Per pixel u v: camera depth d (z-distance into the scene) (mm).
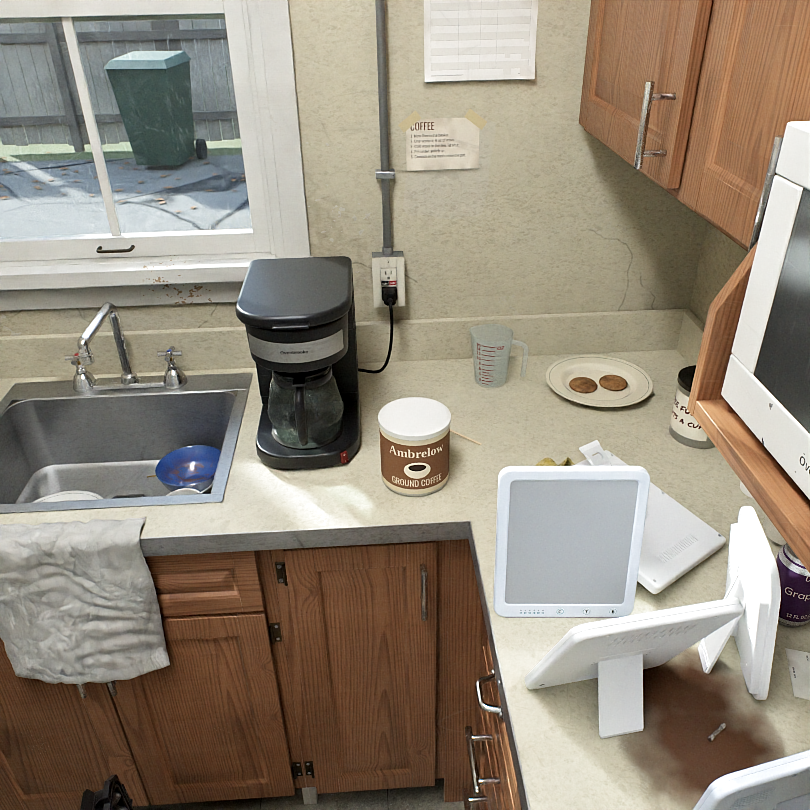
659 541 1131
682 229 1624
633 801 826
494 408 1545
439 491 1309
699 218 1613
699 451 1401
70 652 1303
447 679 1513
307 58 1398
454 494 1301
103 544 1209
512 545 1008
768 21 774
